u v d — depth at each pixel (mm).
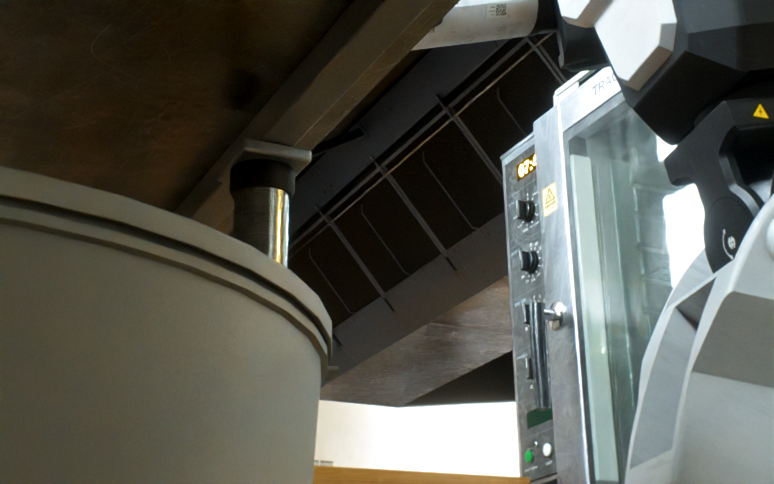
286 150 1027
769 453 976
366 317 4982
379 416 10257
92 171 1143
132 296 428
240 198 1023
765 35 1096
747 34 1090
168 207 1223
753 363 998
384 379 5438
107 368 414
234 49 948
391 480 2392
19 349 396
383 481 2385
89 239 421
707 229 1144
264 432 475
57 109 1030
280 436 488
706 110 1152
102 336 416
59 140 1083
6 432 386
